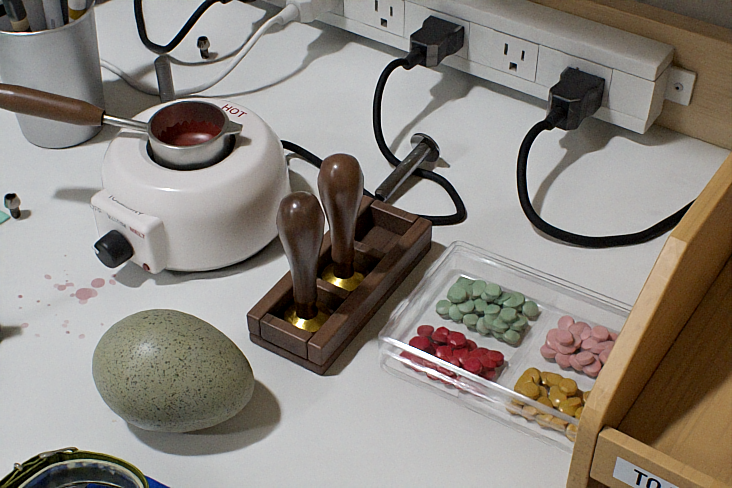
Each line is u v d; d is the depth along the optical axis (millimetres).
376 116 682
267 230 616
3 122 728
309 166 690
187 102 622
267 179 604
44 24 708
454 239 638
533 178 680
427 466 517
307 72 771
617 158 694
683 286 413
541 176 681
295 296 558
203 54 781
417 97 747
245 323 588
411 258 608
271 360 568
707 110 691
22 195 671
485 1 719
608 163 690
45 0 686
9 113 736
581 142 707
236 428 535
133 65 779
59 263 625
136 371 496
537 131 653
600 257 625
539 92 721
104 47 797
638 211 655
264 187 602
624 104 689
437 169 687
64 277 616
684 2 692
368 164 691
